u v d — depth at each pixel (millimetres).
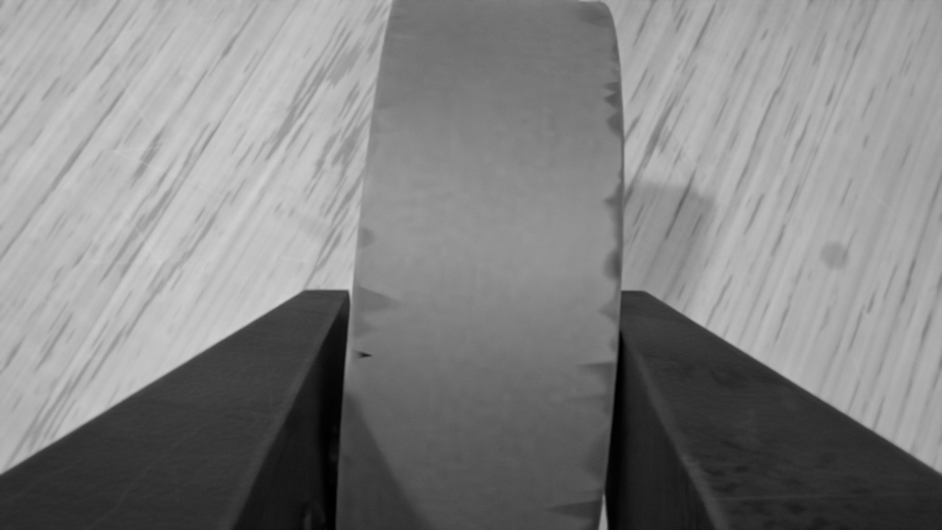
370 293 104
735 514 66
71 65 247
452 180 107
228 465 73
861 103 256
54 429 221
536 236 106
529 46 119
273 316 112
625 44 258
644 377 92
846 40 262
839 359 236
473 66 116
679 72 256
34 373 224
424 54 117
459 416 104
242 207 239
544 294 104
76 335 227
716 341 103
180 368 95
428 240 105
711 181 247
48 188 237
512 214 106
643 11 261
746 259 242
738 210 246
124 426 81
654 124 251
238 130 245
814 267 242
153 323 229
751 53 259
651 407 88
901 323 239
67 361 225
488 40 119
